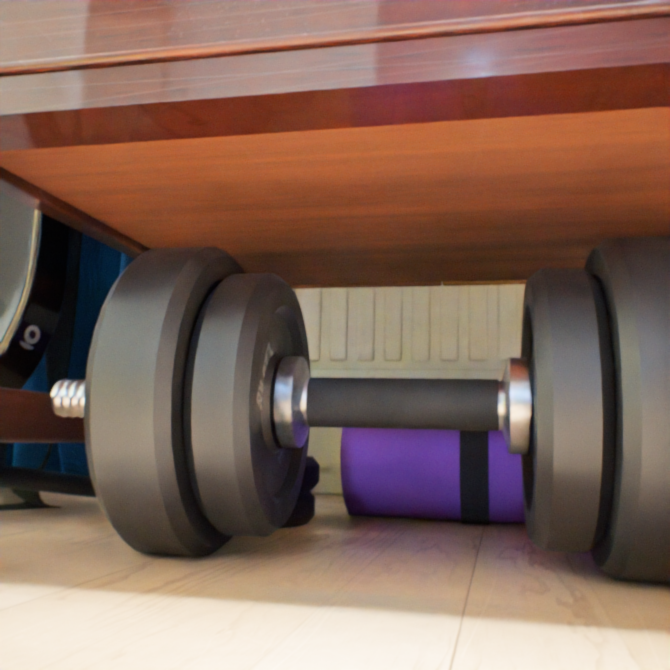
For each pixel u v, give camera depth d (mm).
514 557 473
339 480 966
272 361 447
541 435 359
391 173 471
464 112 363
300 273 762
